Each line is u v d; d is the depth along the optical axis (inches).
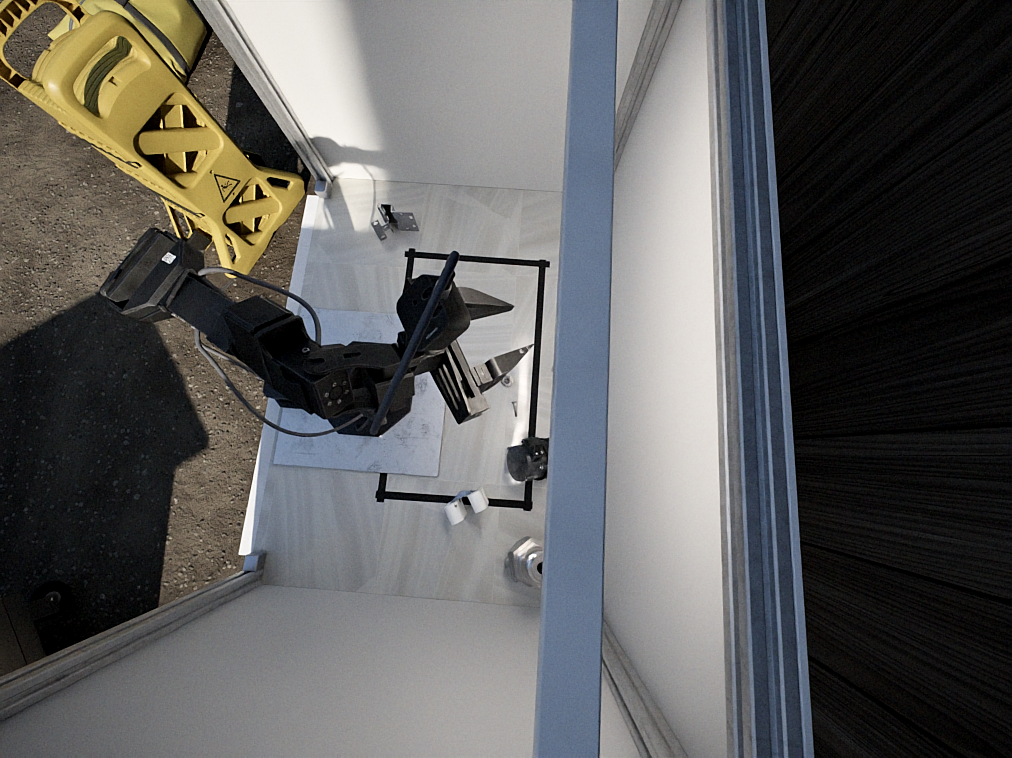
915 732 18.03
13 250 66.06
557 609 8.84
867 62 24.00
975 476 16.64
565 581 8.95
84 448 59.65
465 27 22.83
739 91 12.22
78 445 59.74
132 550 56.81
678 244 17.93
